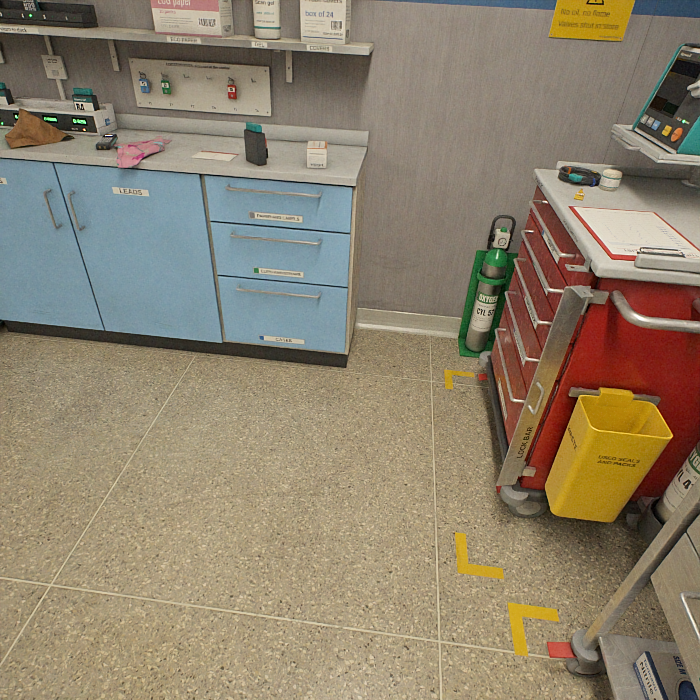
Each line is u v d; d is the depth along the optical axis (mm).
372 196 2168
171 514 1595
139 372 2173
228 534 1545
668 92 1331
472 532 1589
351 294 1989
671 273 1014
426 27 1780
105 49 1948
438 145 2011
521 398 1521
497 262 2098
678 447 1327
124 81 2010
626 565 1518
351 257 1885
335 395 2105
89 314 2178
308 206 1765
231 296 2032
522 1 1703
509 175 2048
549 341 1140
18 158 1778
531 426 1313
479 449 1886
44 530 1528
